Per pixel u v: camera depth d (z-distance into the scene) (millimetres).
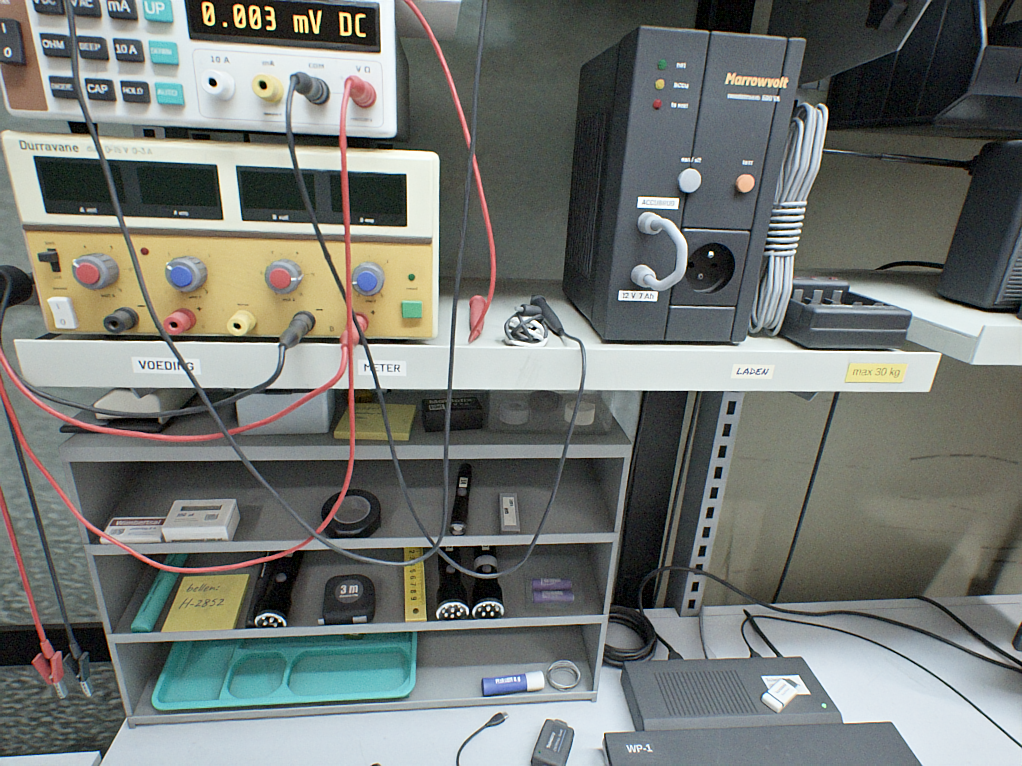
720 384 434
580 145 532
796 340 476
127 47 327
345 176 297
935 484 1016
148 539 598
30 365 376
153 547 600
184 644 755
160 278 380
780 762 644
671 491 963
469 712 728
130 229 367
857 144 791
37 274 372
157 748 665
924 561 1078
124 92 334
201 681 723
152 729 687
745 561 1034
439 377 408
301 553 731
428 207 380
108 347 377
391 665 757
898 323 462
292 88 287
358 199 372
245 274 385
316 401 589
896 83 543
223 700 689
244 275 385
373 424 612
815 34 601
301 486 695
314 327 403
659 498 904
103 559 626
